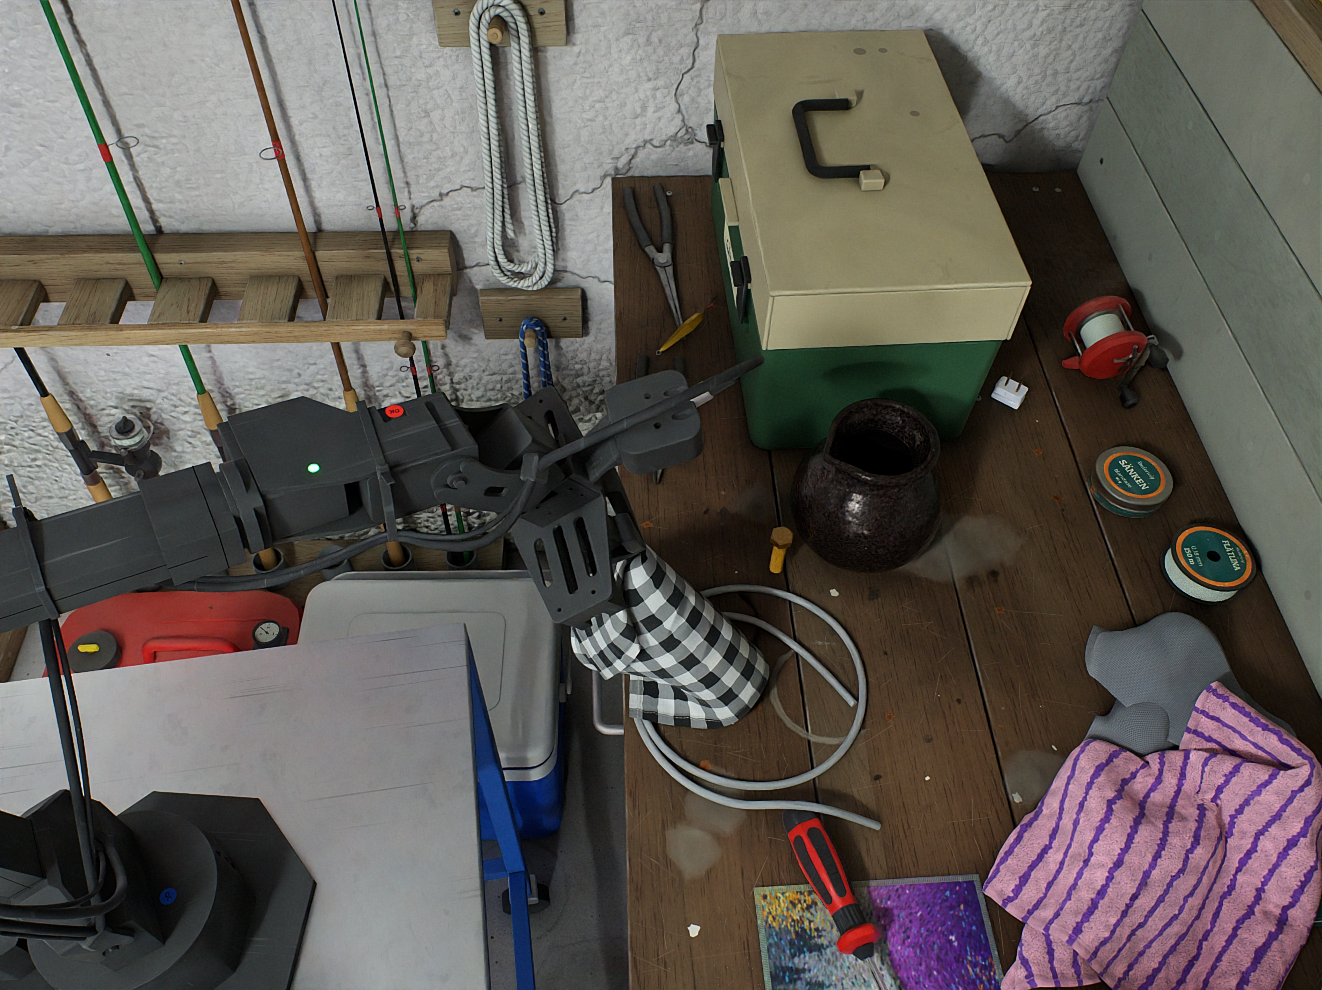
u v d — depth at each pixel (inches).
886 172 37.51
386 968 29.98
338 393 63.20
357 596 59.53
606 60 46.84
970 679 34.55
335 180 51.29
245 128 48.81
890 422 35.09
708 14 45.30
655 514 38.42
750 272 37.31
